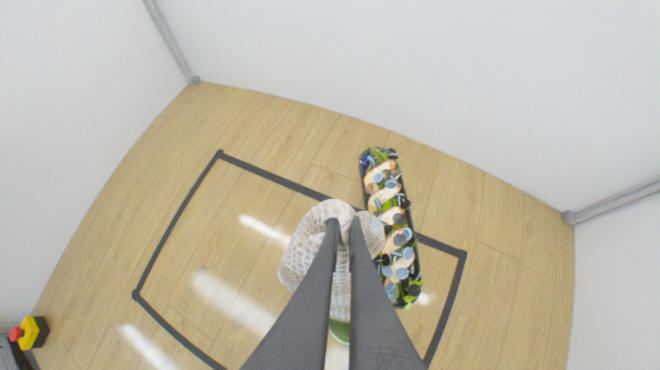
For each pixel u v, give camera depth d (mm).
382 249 416
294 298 70
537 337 319
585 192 350
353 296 74
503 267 400
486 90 334
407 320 372
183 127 607
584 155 294
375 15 316
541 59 228
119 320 358
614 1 116
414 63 370
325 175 512
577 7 146
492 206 465
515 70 270
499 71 289
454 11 248
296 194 493
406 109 481
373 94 489
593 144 265
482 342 335
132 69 479
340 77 485
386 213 445
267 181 510
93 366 300
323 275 80
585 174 320
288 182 507
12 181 268
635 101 170
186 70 650
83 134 414
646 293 189
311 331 59
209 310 385
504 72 285
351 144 548
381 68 416
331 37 395
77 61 325
